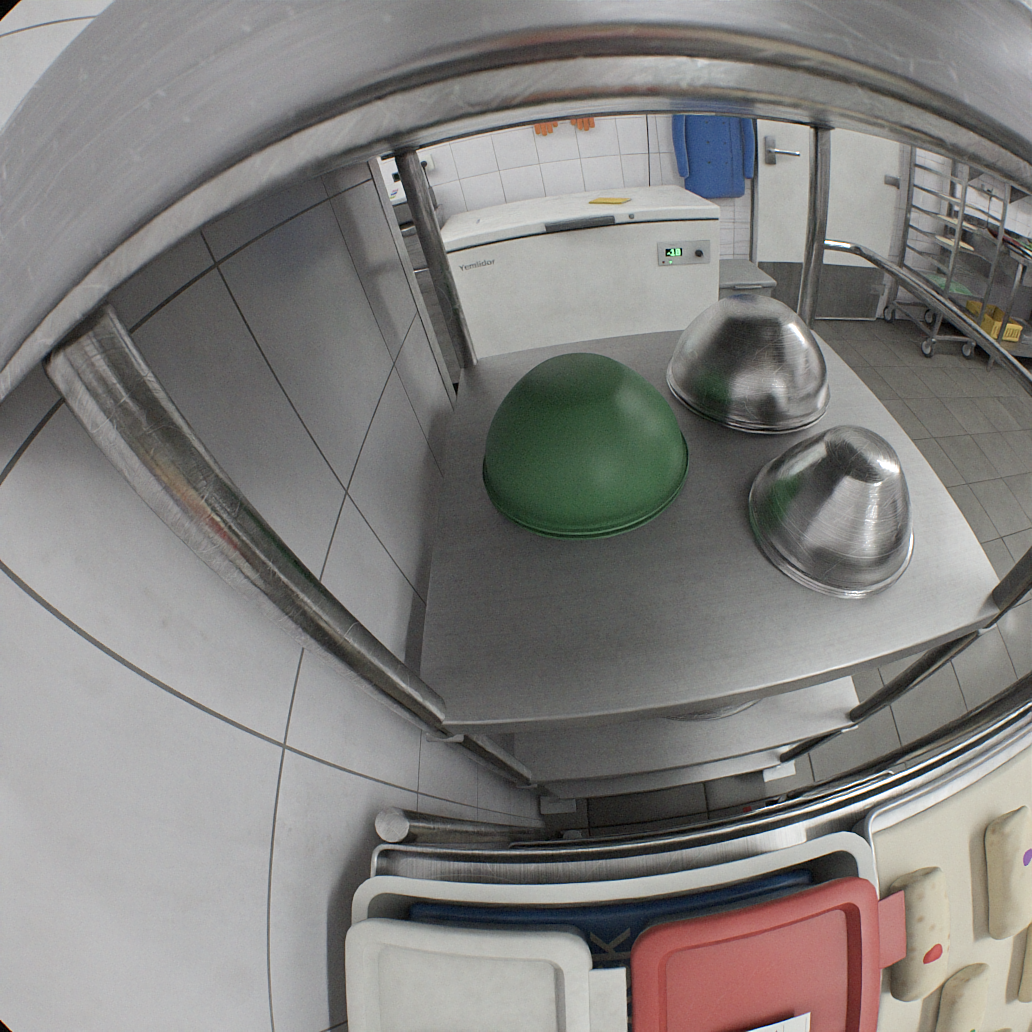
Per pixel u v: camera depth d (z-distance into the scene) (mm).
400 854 232
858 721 503
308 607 174
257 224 222
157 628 145
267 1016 96
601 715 290
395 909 187
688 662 300
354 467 357
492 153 1664
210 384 193
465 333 579
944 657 323
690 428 455
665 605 333
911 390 1716
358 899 170
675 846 212
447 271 508
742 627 307
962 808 157
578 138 1607
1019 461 1283
